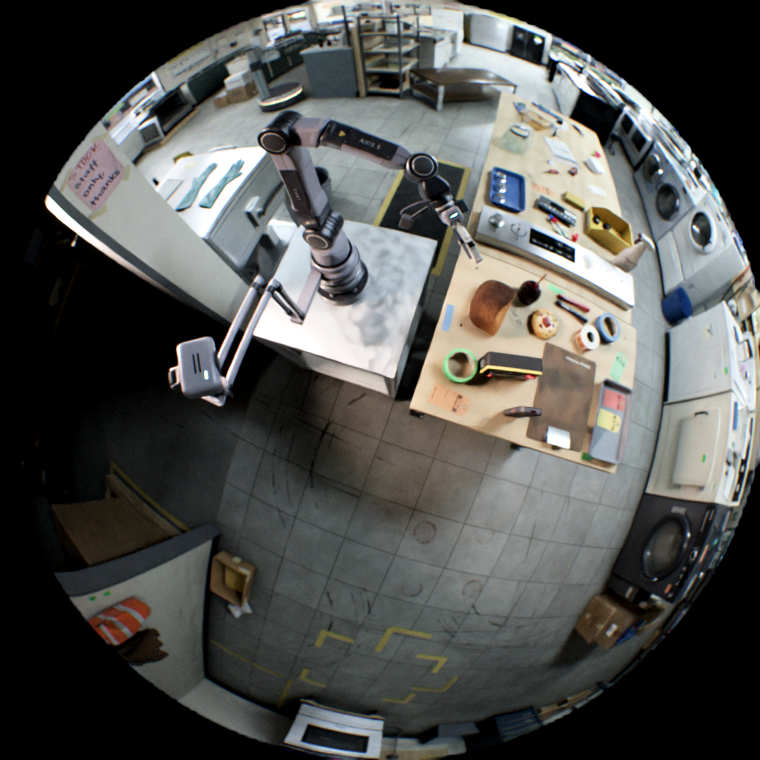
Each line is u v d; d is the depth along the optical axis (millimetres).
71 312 1256
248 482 1724
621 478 1594
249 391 1818
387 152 414
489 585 1540
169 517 1691
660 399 1661
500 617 1480
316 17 2406
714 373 999
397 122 2215
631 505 1546
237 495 1712
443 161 2077
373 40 1544
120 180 390
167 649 830
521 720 806
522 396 854
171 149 2508
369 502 1679
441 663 1420
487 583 1544
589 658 1220
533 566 1541
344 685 1392
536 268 963
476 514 1635
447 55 2289
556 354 866
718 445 819
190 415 1811
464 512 1641
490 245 985
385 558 1614
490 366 768
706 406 1061
